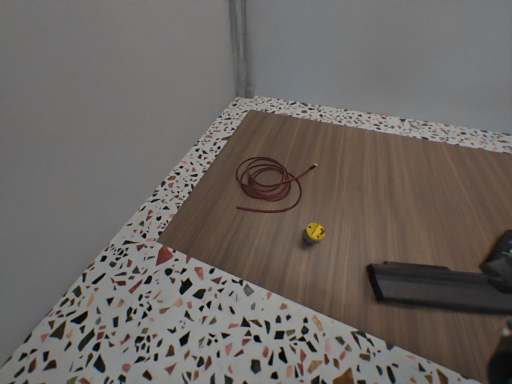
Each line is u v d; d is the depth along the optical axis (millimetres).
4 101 194
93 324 287
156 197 439
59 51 223
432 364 247
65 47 227
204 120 575
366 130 574
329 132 574
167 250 357
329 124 601
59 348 270
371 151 513
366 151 514
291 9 509
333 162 491
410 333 266
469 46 443
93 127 282
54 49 218
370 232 364
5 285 238
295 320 282
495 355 102
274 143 549
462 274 292
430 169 464
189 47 424
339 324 277
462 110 542
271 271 325
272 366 251
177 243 363
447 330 267
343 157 501
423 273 293
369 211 394
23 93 205
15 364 261
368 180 448
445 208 392
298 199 413
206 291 311
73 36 231
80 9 230
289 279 316
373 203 406
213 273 328
